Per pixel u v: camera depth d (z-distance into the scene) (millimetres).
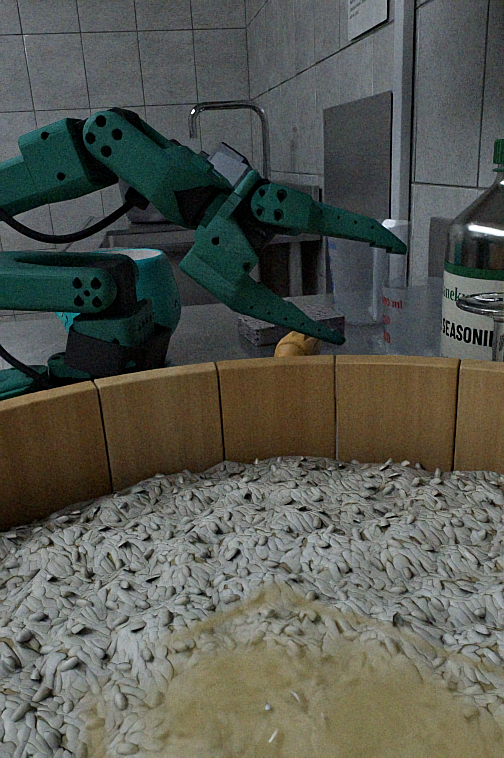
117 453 294
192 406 299
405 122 984
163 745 156
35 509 280
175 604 203
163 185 312
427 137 945
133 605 210
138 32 2275
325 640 188
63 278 328
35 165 315
